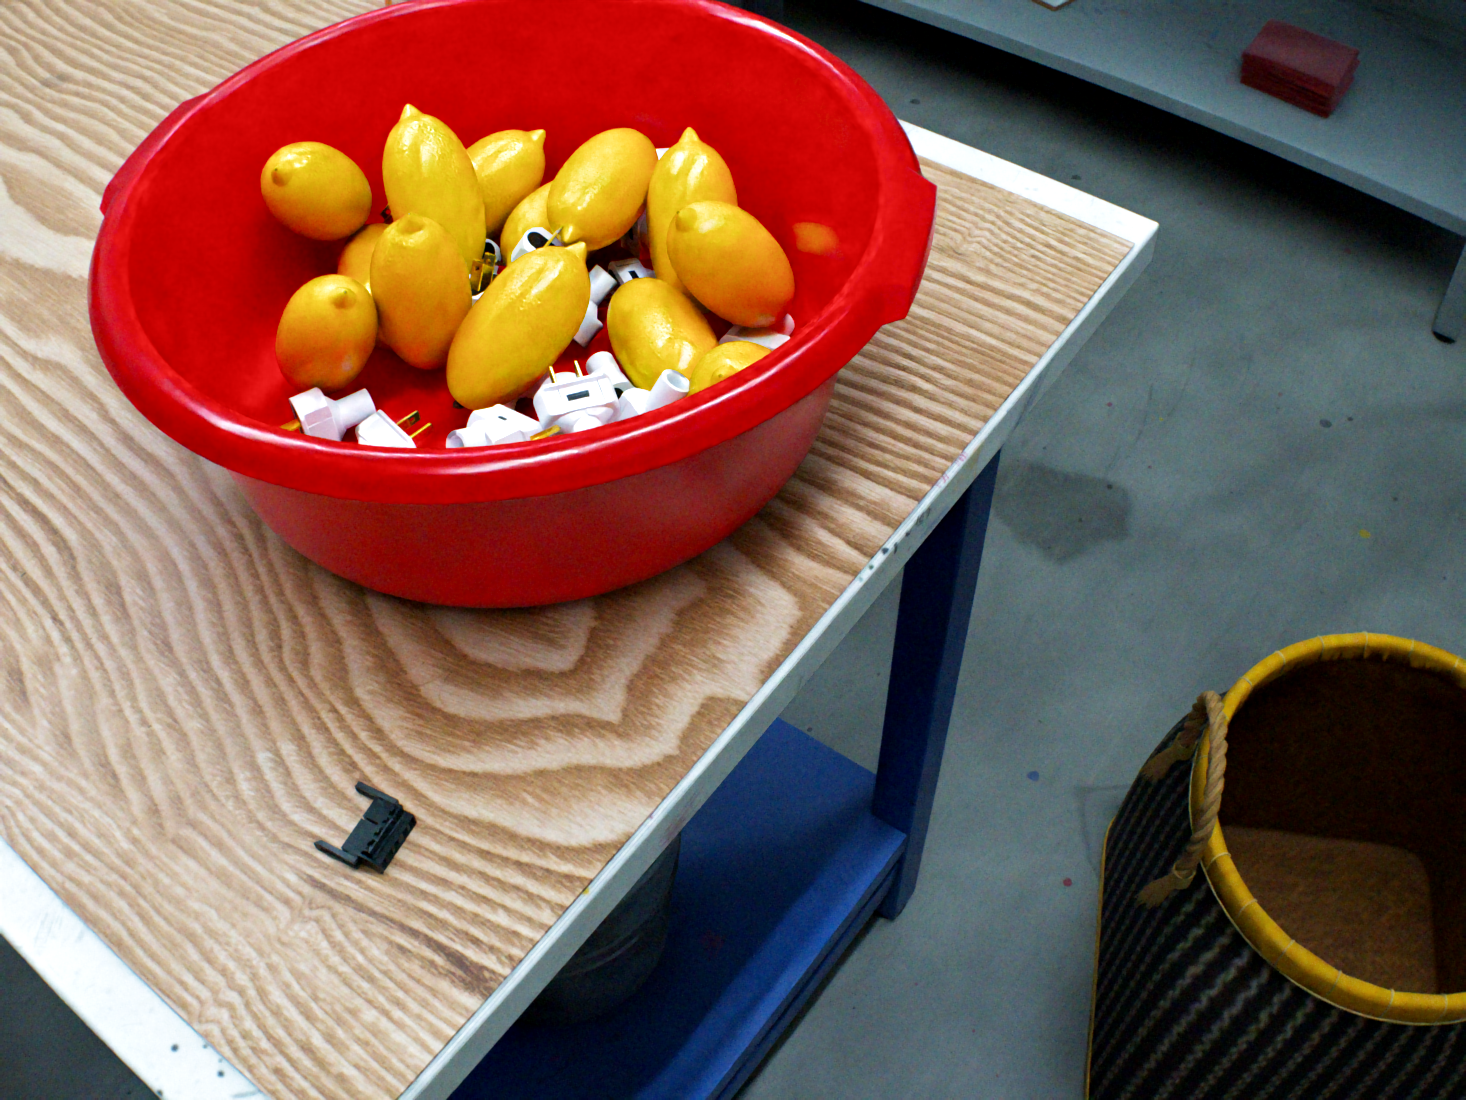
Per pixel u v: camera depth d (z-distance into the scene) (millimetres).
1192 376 2035
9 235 859
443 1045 513
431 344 692
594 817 578
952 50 2650
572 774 592
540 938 543
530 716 612
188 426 539
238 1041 512
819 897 1290
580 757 598
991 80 2576
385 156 726
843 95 685
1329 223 2290
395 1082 502
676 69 770
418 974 532
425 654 634
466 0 757
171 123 681
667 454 530
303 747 601
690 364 690
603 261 811
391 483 518
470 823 577
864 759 1620
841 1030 1404
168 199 669
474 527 572
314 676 626
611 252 819
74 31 1044
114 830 573
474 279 730
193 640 640
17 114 962
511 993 534
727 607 649
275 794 586
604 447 523
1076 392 2013
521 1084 1172
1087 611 1754
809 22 2724
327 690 621
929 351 761
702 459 583
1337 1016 1045
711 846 1327
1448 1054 1055
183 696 619
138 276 624
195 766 594
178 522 689
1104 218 845
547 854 567
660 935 1198
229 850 567
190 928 543
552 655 633
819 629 644
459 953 538
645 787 588
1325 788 1437
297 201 696
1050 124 2477
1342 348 2077
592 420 651
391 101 776
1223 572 1790
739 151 776
